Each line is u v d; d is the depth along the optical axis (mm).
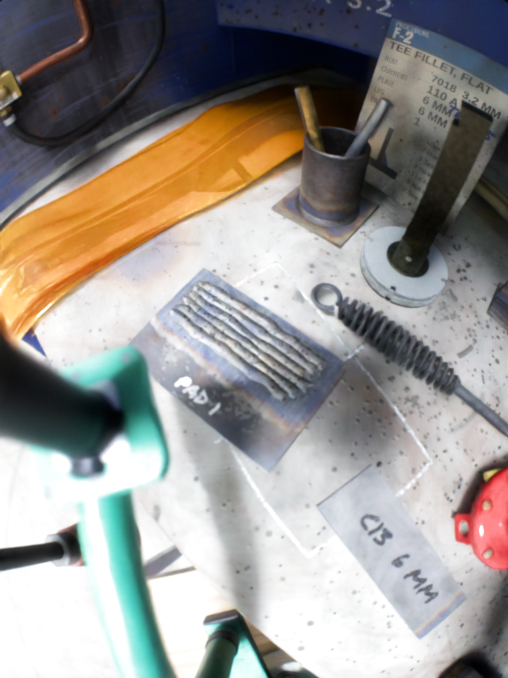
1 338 60
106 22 225
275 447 227
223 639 224
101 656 813
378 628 179
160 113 407
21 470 1101
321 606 191
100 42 249
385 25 186
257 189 335
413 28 167
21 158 314
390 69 222
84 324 281
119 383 130
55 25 183
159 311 270
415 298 258
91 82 296
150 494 226
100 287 296
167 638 320
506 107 165
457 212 276
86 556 106
